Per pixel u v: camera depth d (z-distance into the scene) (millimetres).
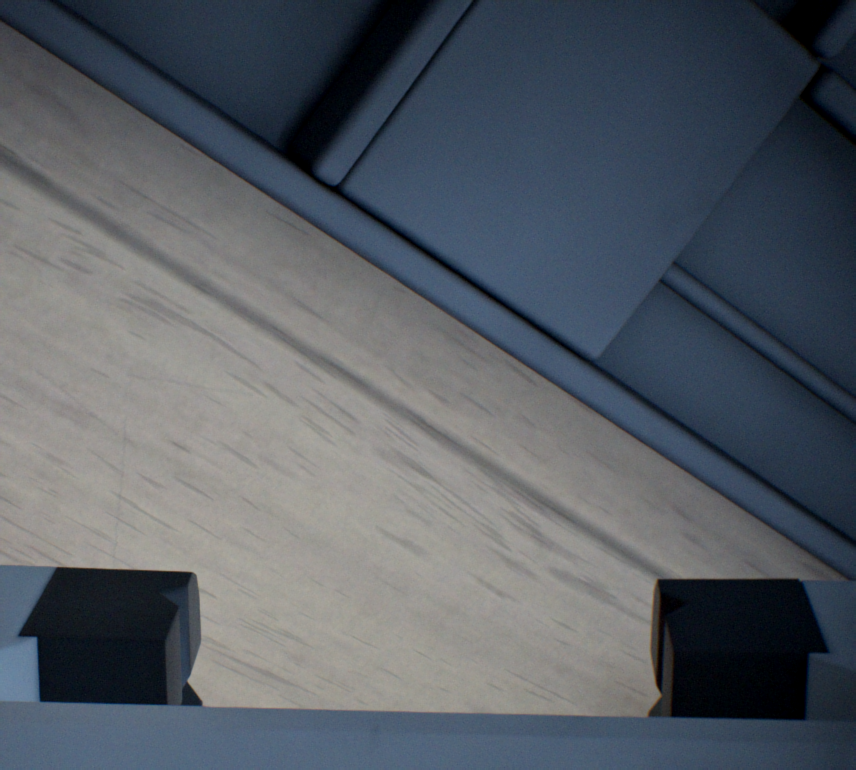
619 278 275
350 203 256
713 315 286
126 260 259
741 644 140
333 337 275
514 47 254
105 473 272
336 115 251
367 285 273
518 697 315
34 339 260
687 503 310
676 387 295
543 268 270
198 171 257
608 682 320
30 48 243
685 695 140
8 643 141
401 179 257
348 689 303
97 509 274
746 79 268
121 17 242
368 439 284
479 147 258
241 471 279
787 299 295
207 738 103
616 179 268
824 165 287
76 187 253
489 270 267
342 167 252
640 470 304
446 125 255
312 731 103
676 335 291
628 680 322
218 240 263
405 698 307
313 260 269
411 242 263
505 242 266
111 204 255
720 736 102
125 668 143
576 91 260
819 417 307
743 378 299
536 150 261
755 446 305
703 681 139
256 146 247
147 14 243
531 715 107
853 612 144
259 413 276
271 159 248
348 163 252
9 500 269
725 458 295
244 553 285
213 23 246
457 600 302
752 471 304
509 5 251
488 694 313
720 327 293
